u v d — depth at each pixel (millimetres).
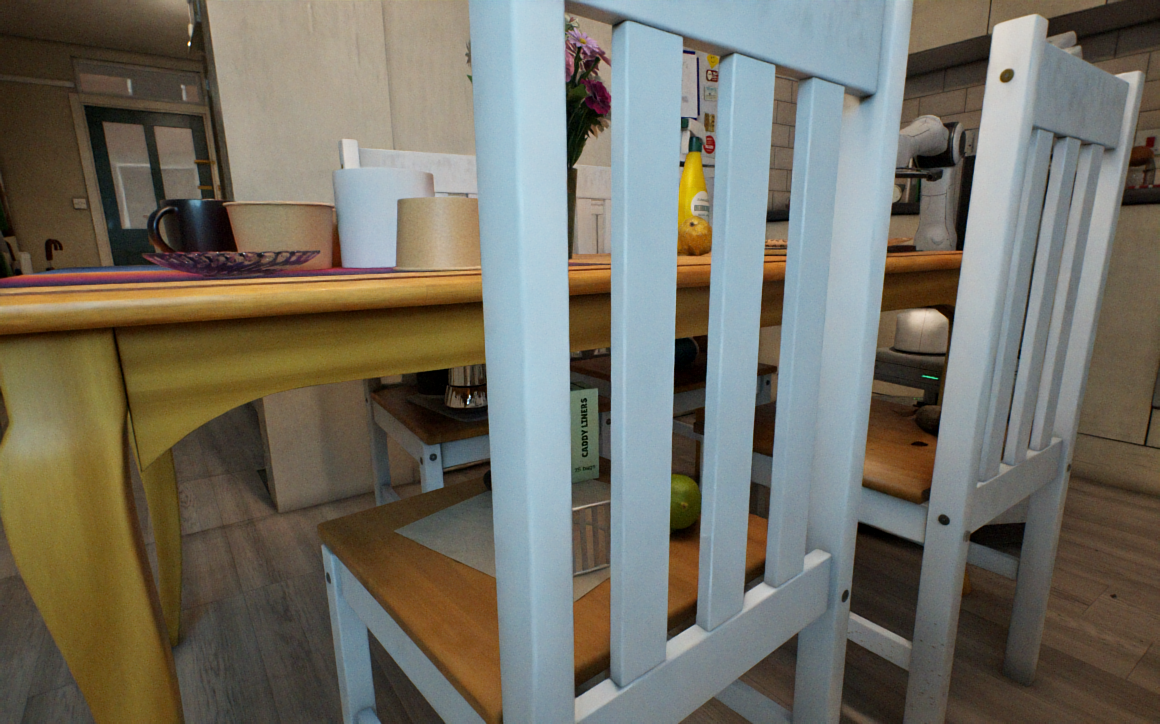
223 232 723
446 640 503
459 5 1877
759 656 559
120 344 451
